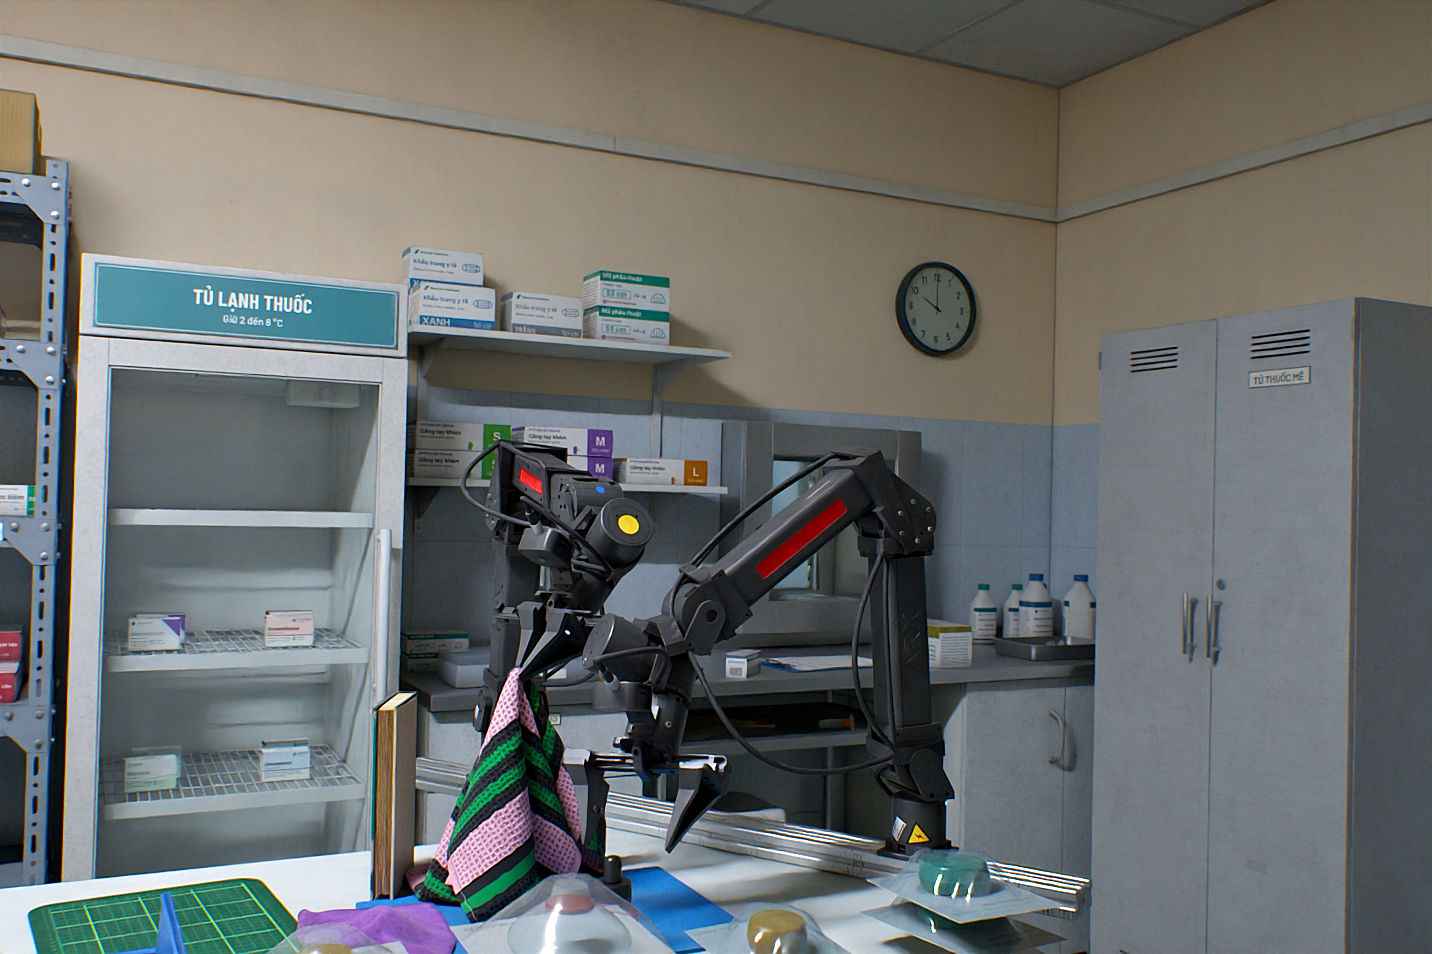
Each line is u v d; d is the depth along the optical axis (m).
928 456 3.904
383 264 3.146
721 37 3.582
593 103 3.403
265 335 2.410
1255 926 2.867
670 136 3.508
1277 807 2.824
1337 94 3.214
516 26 3.306
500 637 1.662
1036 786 3.359
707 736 3.053
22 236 2.764
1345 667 2.681
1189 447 3.080
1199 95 3.619
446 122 3.196
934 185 3.920
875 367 3.817
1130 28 3.619
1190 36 3.655
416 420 2.928
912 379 3.879
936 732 1.357
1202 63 3.613
